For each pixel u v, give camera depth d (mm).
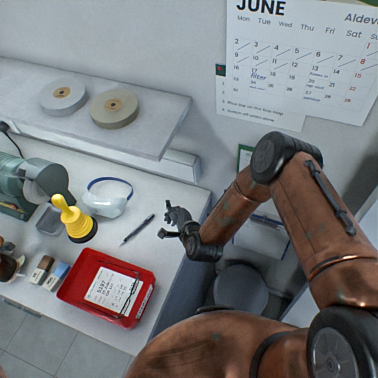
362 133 707
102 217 1129
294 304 1319
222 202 675
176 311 1173
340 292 347
